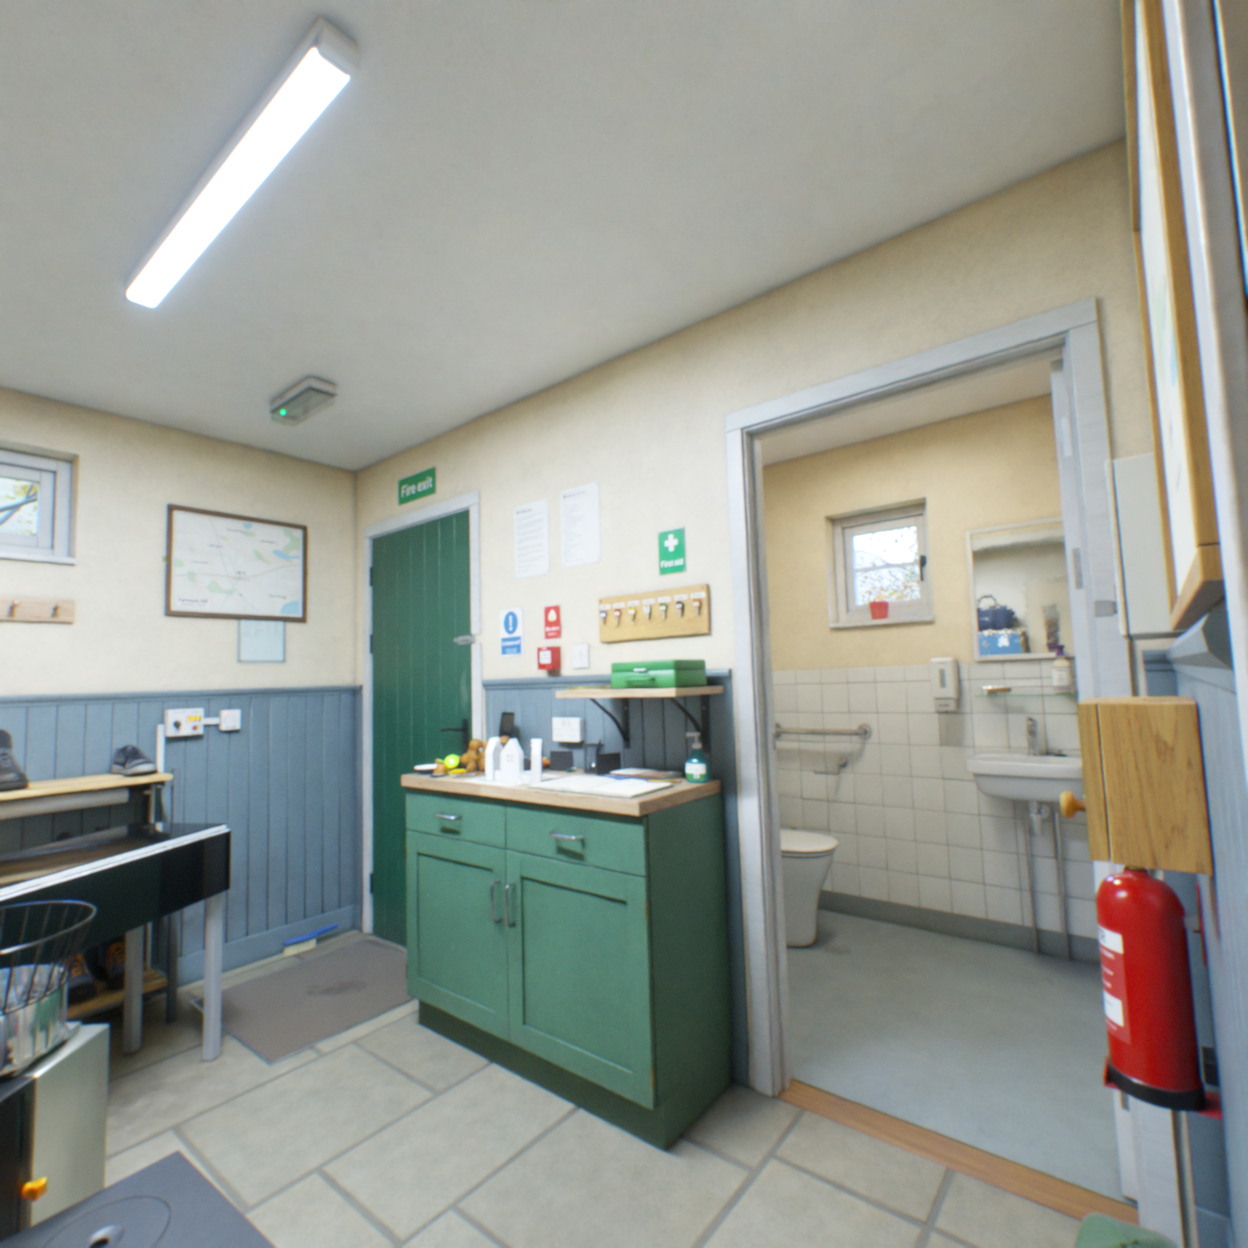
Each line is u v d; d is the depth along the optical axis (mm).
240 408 2981
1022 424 3195
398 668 3524
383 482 3699
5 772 2402
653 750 2430
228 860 2470
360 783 3703
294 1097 2166
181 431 3199
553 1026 2088
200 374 2652
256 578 3409
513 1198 1707
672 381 2456
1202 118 318
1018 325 1733
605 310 2297
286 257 1957
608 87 1434
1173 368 646
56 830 2724
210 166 1601
